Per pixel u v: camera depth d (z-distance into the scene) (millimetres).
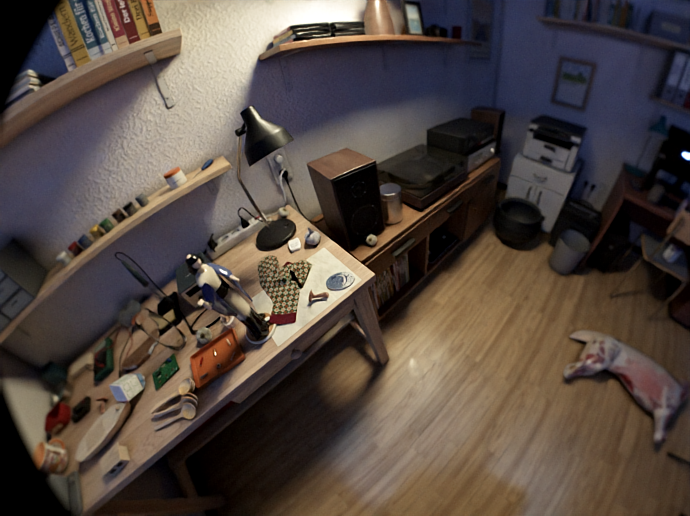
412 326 1402
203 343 508
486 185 1457
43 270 292
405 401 1091
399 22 898
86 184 364
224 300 418
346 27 600
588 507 598
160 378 427
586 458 764
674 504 446
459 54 1313
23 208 215
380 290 1248
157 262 643
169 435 336
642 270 1540
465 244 1879
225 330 555
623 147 1382
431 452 905
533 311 1407
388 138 1276
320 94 857
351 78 915
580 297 1439
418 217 1089
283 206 998
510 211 1933
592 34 1062
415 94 1243
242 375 468
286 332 555
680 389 748
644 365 891
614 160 1490
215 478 739
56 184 286
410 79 1156
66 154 286
